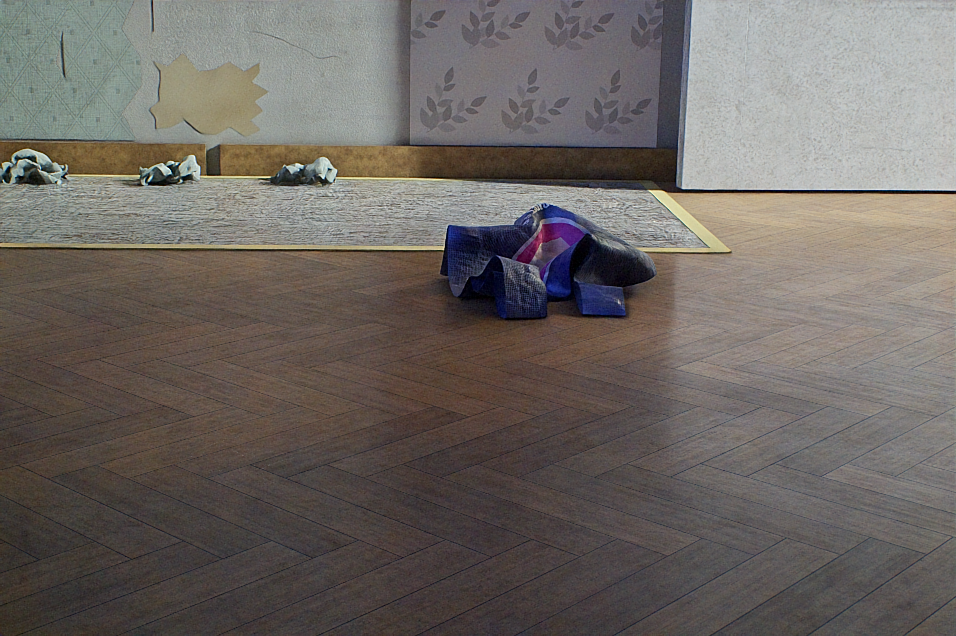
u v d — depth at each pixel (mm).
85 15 2899
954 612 1041
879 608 1045
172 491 1244
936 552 1146
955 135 2916
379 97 2976
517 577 1085
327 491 1251
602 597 1054
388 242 2336
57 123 2950
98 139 2963
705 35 2817
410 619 1013
